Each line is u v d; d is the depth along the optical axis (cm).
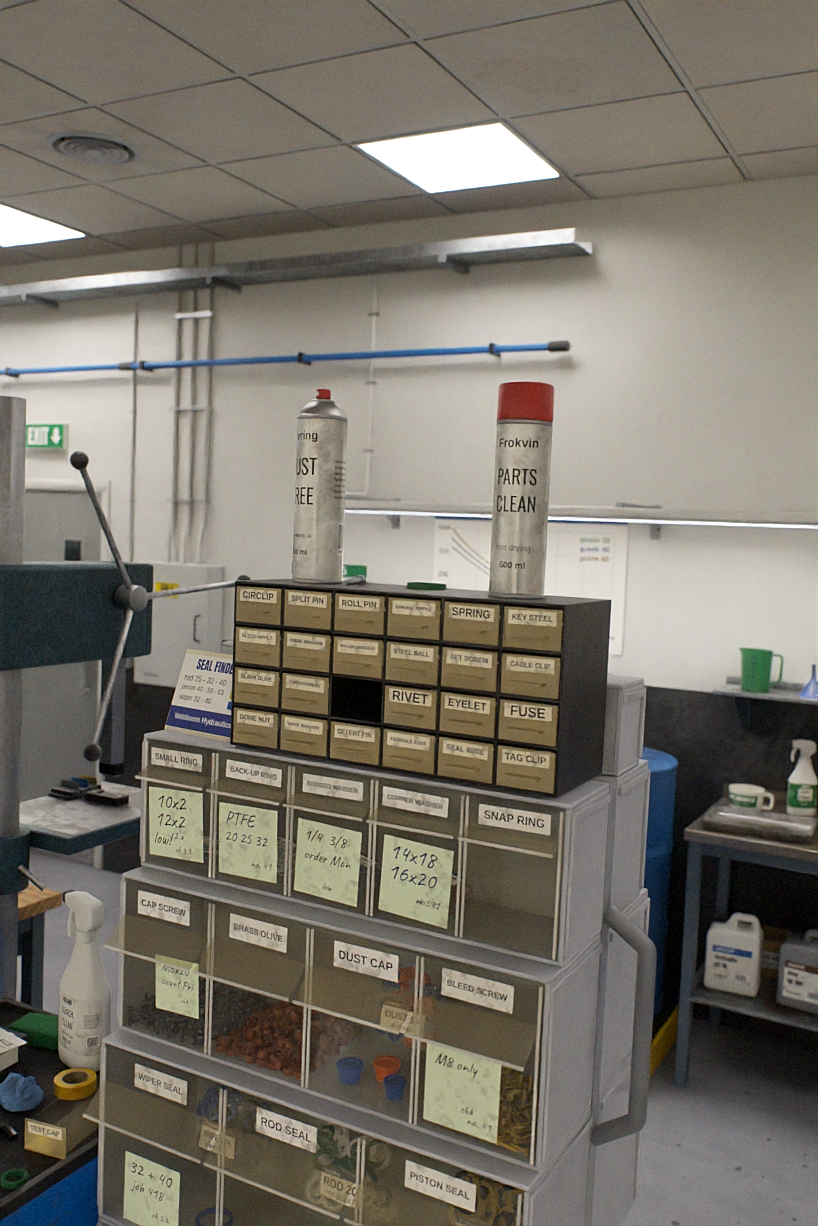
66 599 211.1
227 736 140.3
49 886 542.3
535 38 292.5
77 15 290.8
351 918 128.5
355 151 385.7
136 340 543.7
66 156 400.9
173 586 524.3
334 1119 123.5
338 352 488.0
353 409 485.5
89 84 336.7
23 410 202.2
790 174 390.0
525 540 121.4
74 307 563.6
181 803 139.9
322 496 134.7
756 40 288.2
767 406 400.4
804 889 401.6
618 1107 139.5
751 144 362.5
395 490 477.1
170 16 288.9
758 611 405.1
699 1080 374.2
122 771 233.8
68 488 569.8
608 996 131.9
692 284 411.5
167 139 382.8
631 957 139.7
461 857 121.1
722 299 406.4
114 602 222.7
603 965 129.2
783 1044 404.2
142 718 553.6
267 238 503.7
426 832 120.6
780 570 400.7
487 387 453.8
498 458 122.5
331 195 437.8
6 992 208.7
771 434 400.1
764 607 404.0
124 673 232.9
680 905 424.2
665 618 422.1
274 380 505.3
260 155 395.0
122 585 223.4
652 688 425.8
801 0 266.2
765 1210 302.3
